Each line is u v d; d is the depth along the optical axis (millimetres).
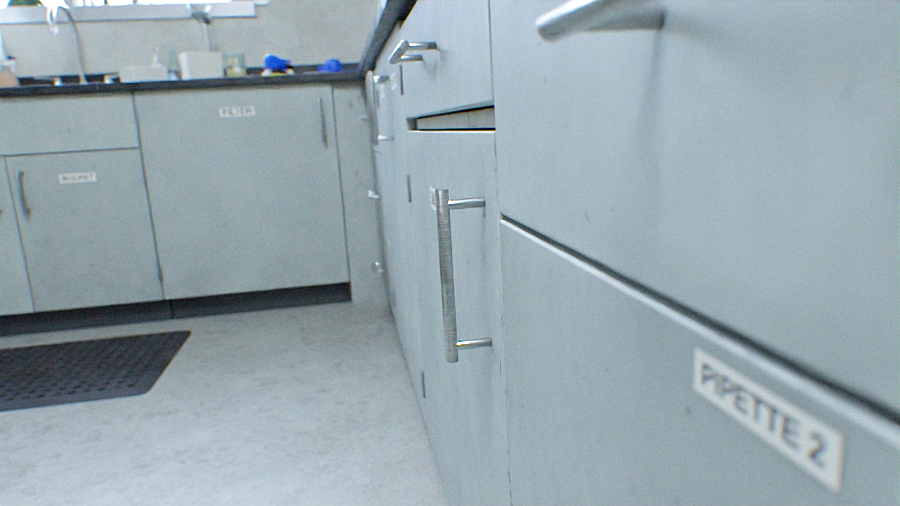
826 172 162
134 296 2413
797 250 176
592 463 351
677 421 252
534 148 403
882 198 146
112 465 1407
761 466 201
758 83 185
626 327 291
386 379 1797
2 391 1843
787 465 188
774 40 177
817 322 171
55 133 2261
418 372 1333
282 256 2479
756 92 186
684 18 220
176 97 2306
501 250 514
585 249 332
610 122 288
